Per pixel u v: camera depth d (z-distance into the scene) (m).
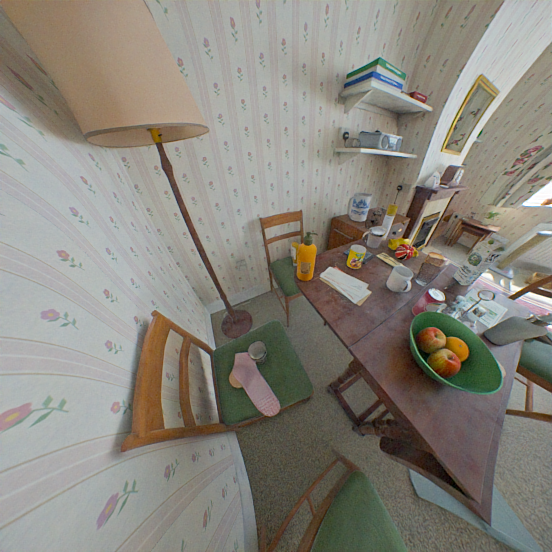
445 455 0.242
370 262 0.789
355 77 0.715
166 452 0.302
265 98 0.693
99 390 0.231
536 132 1.406
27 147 0.257
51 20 0.242
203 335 1.026
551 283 1.357
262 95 0.679
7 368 0.163
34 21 0.243
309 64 0.667
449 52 0.782
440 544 0.476
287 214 1.165
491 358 0.302
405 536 0.480
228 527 0.381
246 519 0.456
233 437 0.691
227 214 0.987
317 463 0.631
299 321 1.340
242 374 0.597
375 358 0.421
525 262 1.677
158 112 0.327
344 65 0.731
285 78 0.668
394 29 0.732
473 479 0.224
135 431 0.230
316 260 0.820
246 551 0.415
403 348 0.434
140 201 0.693
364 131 1.012
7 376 0.162
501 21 0.710
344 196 1.379
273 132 0.820
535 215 1.529
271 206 1.105
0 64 0.286
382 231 0.830
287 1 0.518
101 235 0.371
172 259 0.953
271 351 0.709
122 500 0.211
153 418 0.276
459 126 1.053
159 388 0.350
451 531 0.490
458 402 0.303
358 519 0.310
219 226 1.007
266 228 1.140
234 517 0.415
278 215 1.134
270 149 0.872
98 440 0.205
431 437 0.263
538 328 0.325
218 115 0.654
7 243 0.193
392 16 0.698
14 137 0.248
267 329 0.800
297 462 0.638
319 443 0.701
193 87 0.543
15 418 0.159
